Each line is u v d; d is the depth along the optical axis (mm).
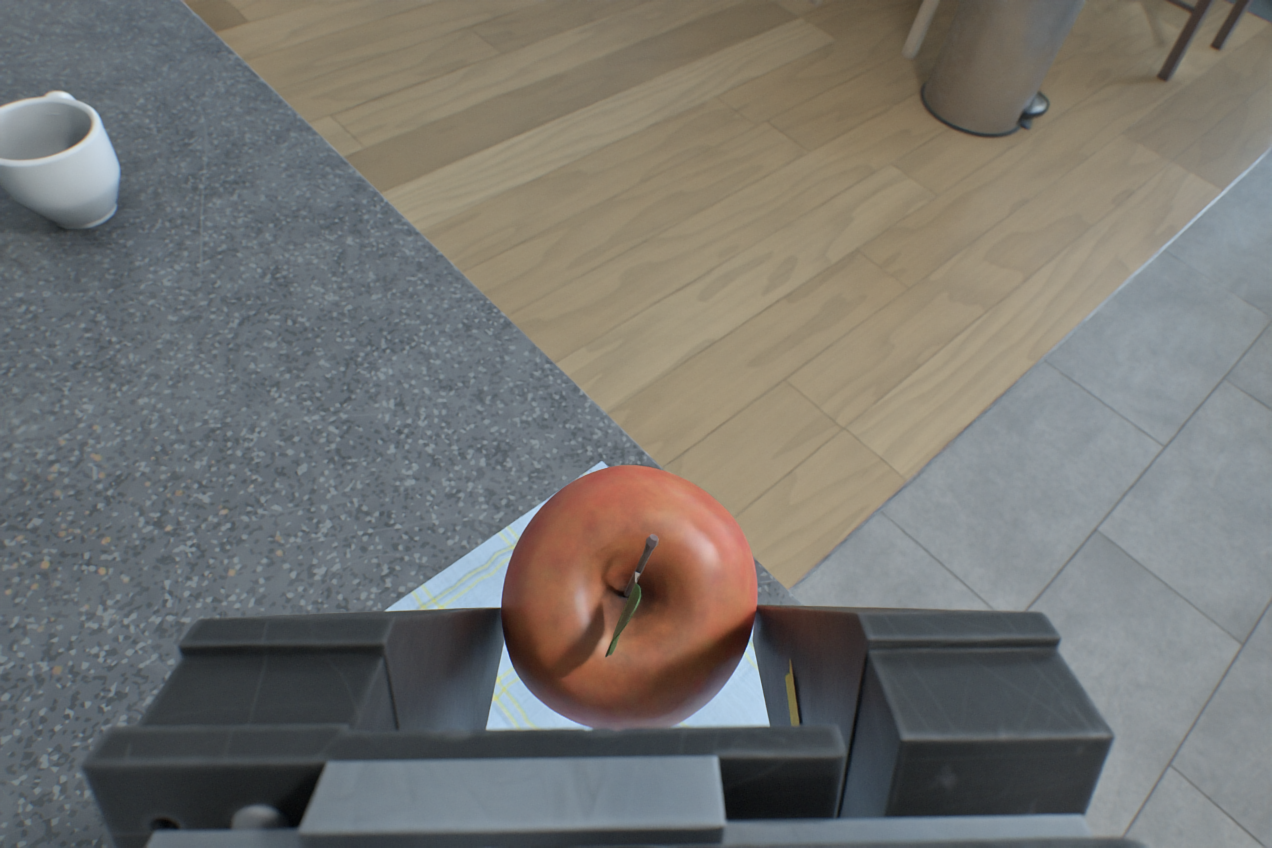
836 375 1689
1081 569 1479
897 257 1927
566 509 176
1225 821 1244
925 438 1617
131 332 441
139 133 536
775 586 395
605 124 2106
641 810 78
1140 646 1401
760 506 1482
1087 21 2741
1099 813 1230
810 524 1472
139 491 388
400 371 446
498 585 379
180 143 535
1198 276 2010
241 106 564
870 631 104
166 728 86
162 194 505
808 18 2544
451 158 1959
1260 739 1327
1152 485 1611
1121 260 2013
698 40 2396
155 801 84
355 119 2006
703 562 171
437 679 128
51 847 301
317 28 2216
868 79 2374
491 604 373
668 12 2471
